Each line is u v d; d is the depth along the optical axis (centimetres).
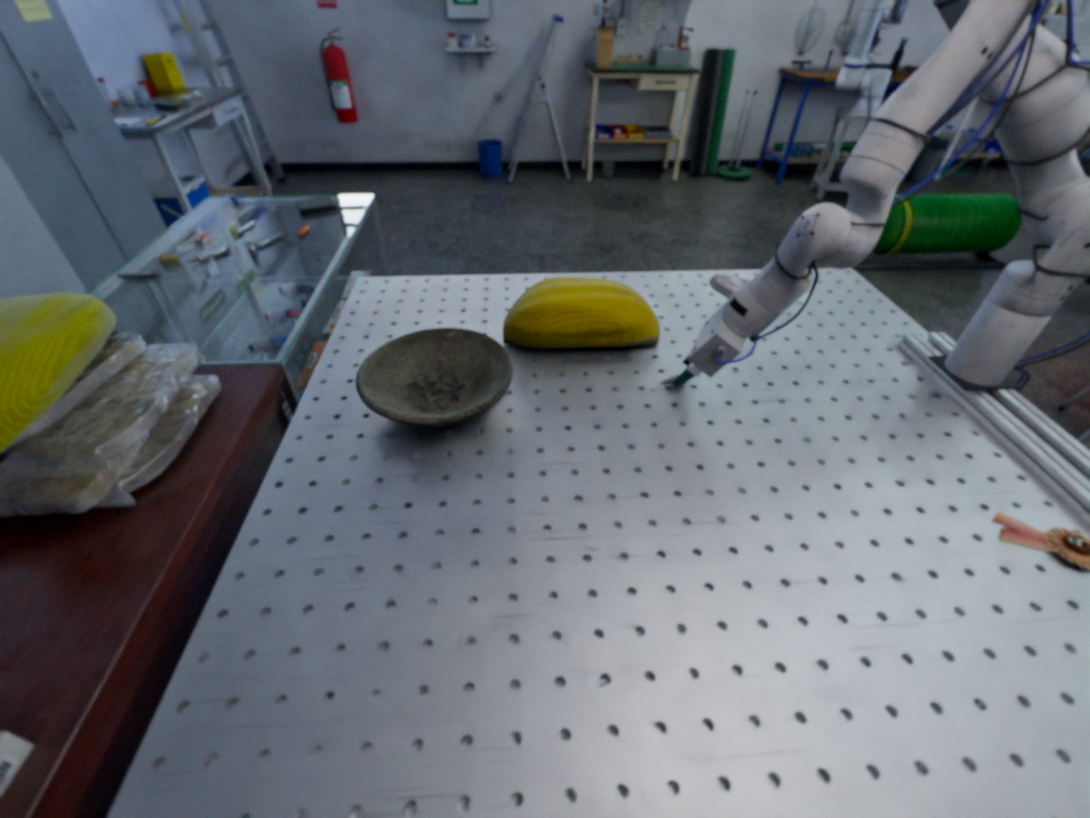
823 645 59.0
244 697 54.0
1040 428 84.0
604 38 410.6
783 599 63.3
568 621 60.8
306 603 62.1
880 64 463.3
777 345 106.7
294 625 60.0
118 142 253.8
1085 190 73.2
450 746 50.8
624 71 417.5
